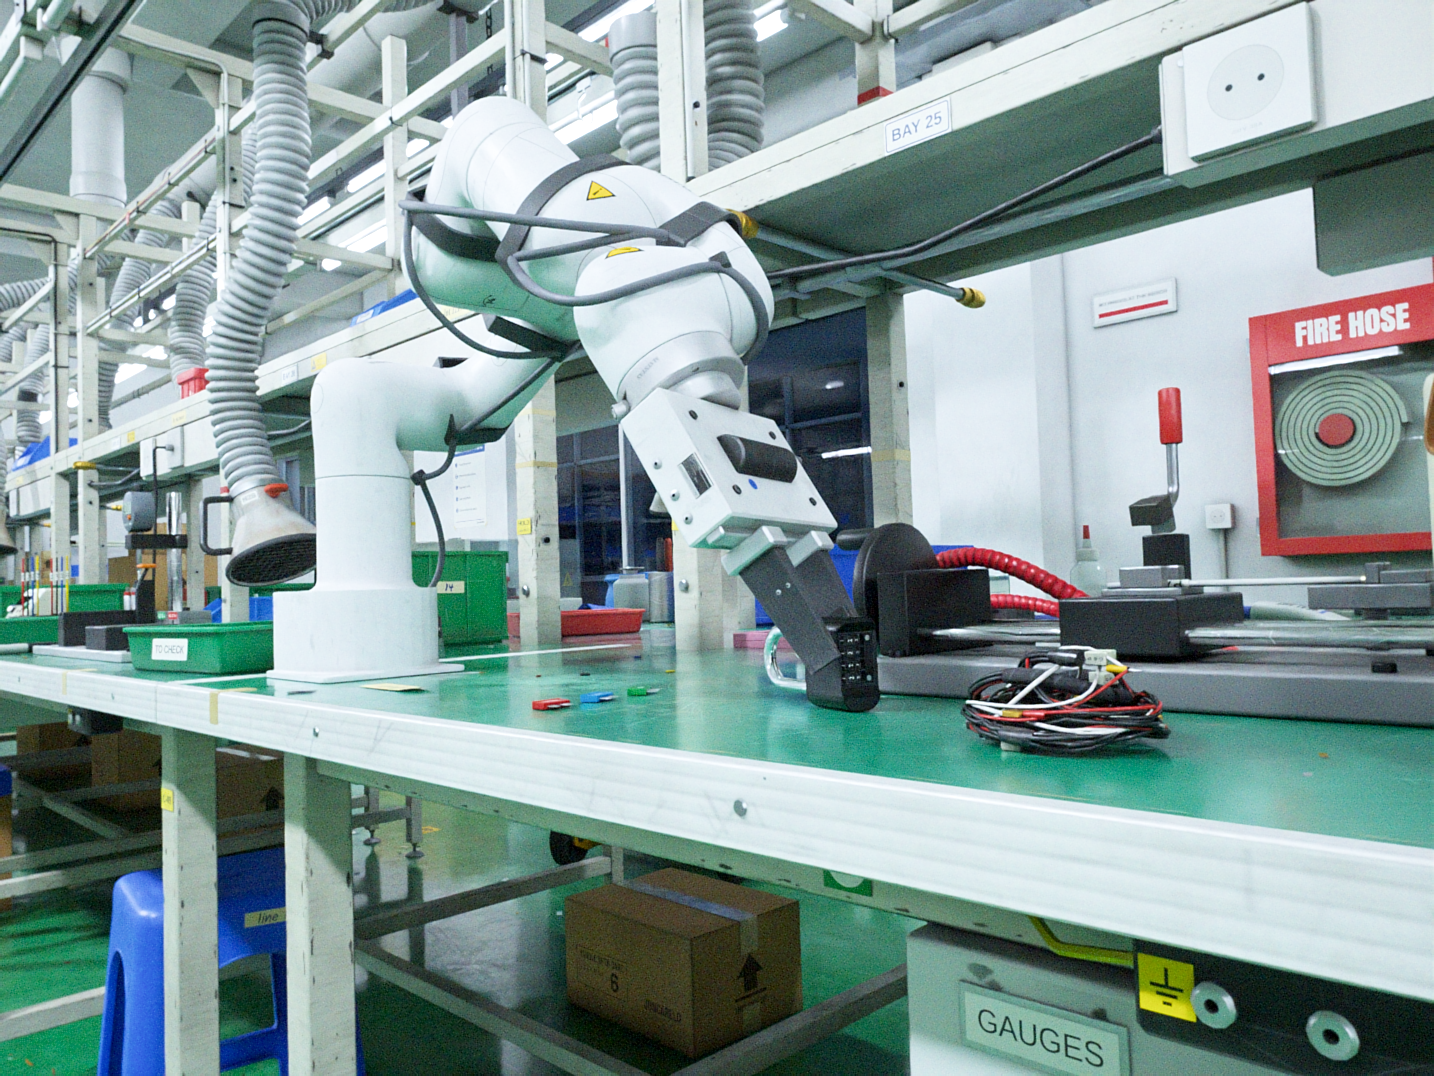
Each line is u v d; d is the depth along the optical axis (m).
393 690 0.770
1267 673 0.481
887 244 1.324
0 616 2.397
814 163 1.017
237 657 0.994
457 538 2.570
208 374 1.751
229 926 1.438
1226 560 3.741
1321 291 3.530
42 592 2.205
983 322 4.136
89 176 4.142
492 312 0.835
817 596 0.606
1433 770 0.351
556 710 0.609
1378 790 0.323
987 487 4.120
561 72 1.944
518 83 1.371
